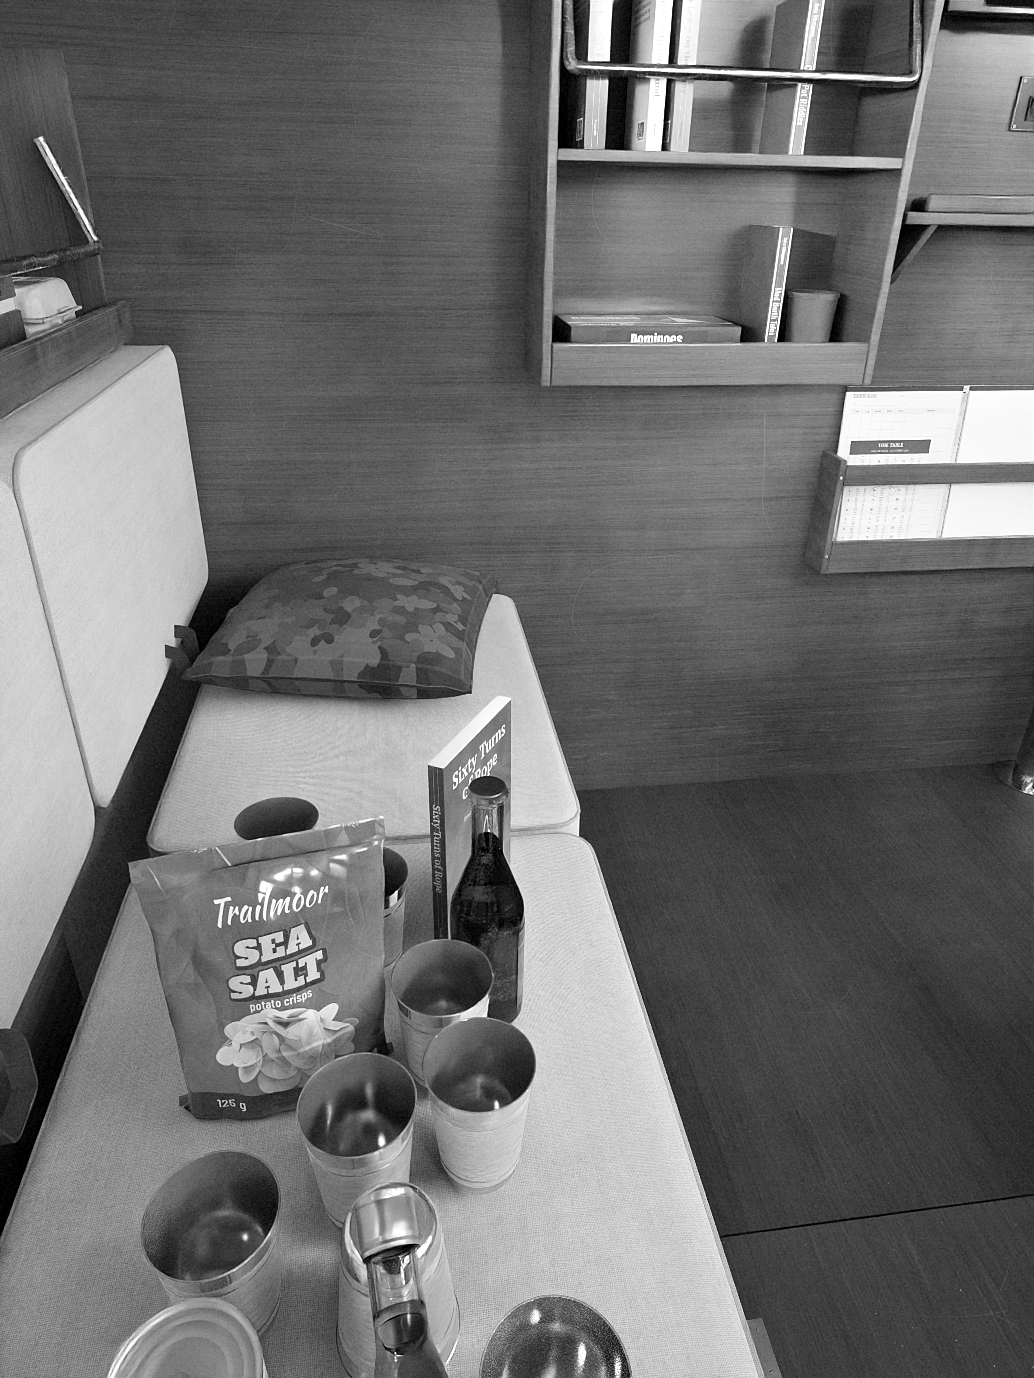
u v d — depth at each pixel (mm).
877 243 1290
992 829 1758
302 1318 562
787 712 1827
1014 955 1465
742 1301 998
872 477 1532
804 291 1389
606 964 831
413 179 1295
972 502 1632
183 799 1040
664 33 1124
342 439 1453
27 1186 640
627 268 1391
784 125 1217
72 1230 608
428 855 960
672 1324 564
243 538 1506
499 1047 642
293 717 1194
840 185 1377
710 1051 1289
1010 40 1316
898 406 1543
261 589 1299
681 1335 559
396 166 1285
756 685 1785
